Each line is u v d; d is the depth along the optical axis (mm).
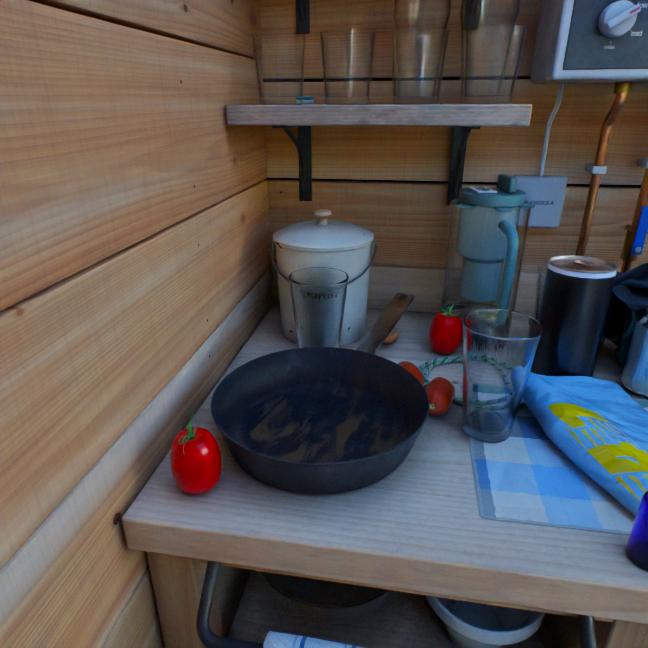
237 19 758
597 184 841
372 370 707
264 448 605
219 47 698
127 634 553
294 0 848
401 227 969
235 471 574
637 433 599
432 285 980
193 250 658
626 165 862
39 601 409
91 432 463
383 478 562
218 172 724
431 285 981
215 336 759
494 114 664
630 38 652
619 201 886
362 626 720
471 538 485
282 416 667
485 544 478
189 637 617
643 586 436
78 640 465
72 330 427
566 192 895
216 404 607
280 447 607
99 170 448
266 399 702
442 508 520
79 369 440
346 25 850
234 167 788
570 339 681
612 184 878
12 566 377
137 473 553
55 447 415
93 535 478
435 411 656
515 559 462
